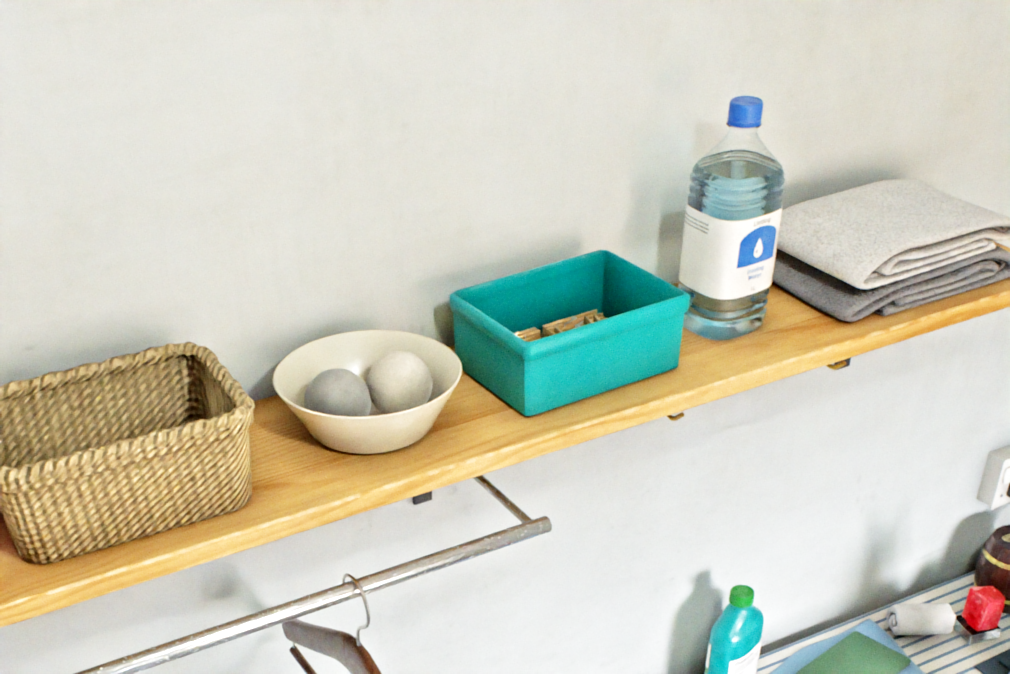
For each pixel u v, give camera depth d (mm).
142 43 1145
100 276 1244
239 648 1576
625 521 1755
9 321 1228
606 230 1477
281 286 1334
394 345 1367
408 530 1592
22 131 1140
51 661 1463
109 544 1189
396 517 1572
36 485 1115
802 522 1926
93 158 1180
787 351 1415
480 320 1333
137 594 1465
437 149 1328
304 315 1365
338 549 1559
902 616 1992
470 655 1764
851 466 1905
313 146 1267
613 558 1785
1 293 1210
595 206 1453
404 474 1264
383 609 1646
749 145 1501
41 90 1129
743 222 1353
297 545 1528
